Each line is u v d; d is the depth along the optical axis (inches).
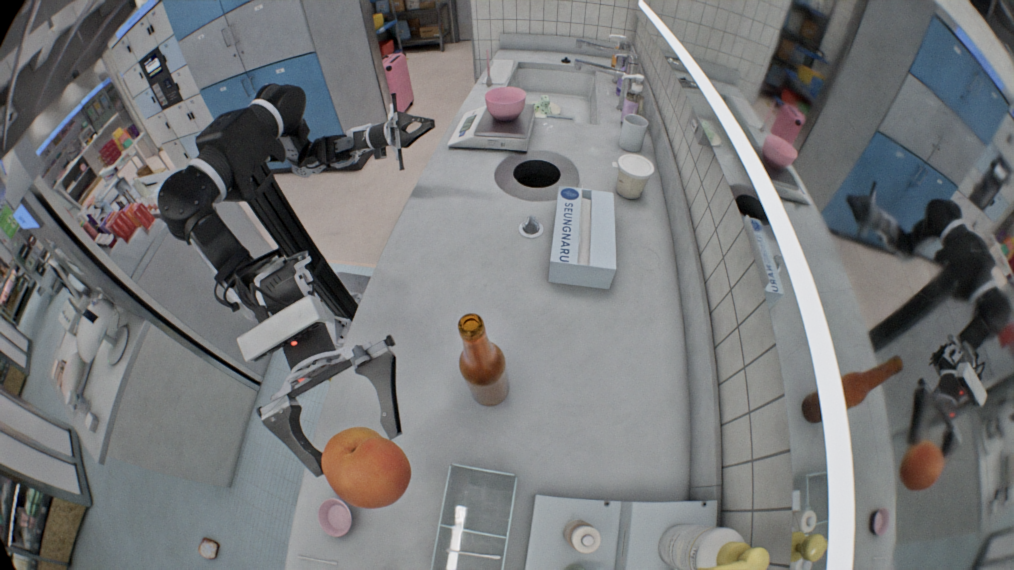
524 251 26.38
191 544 33.34
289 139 24.52
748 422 13.60
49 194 10.05
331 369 12.12
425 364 21.32
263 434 48.81
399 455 11.05
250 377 52.82
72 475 25.35
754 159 13.03
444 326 22.83
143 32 38.40
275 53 54.33
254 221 79.11
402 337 22.32
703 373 18.63
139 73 49.46
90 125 99.71
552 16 46.86
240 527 38.32
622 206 29.35
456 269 25.41
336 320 38.82
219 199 17.69
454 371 21.12
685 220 24.47
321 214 79.17
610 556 13.73
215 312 42.08
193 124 73.69
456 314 23.35
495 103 30.59
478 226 27.79
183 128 74.48
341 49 64.19
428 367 21.22
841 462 6.16
